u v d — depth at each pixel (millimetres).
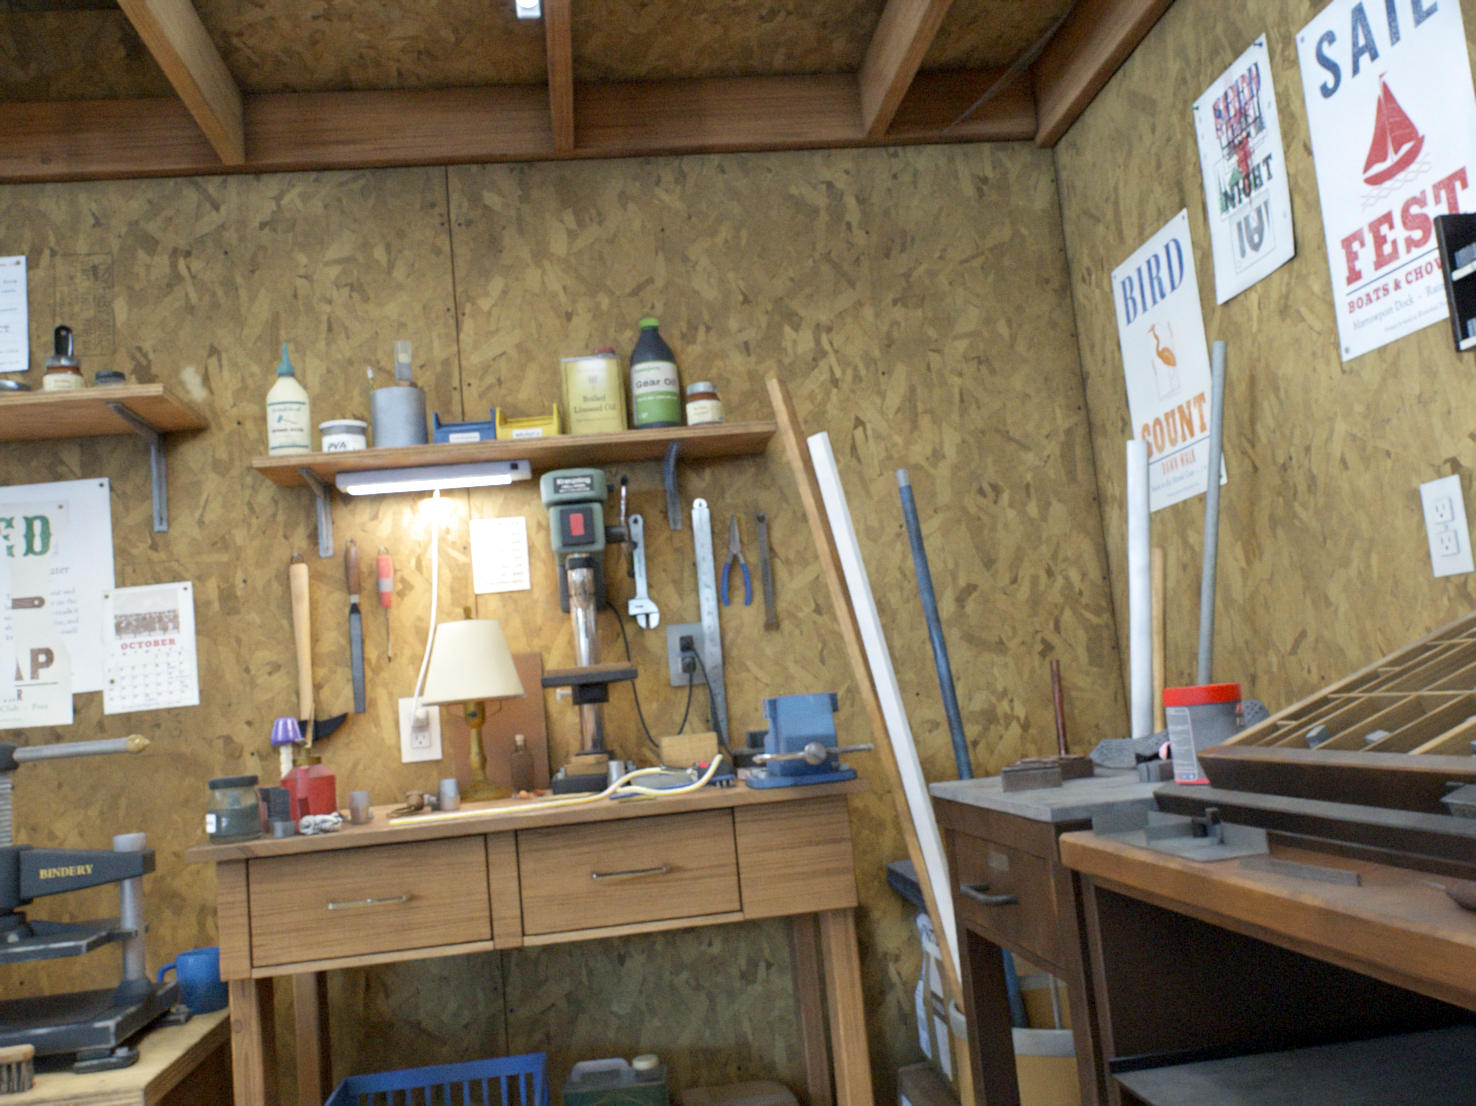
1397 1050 1073
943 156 2613
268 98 2432
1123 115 2310
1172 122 2133
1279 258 1842
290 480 2314
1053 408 2566
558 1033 2300
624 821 1806
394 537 2386
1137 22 2152
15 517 2313
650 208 2528
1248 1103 982
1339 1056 1073
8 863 1927
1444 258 1293
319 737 2291
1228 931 1146
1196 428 2132
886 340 2546
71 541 2318
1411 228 1561
